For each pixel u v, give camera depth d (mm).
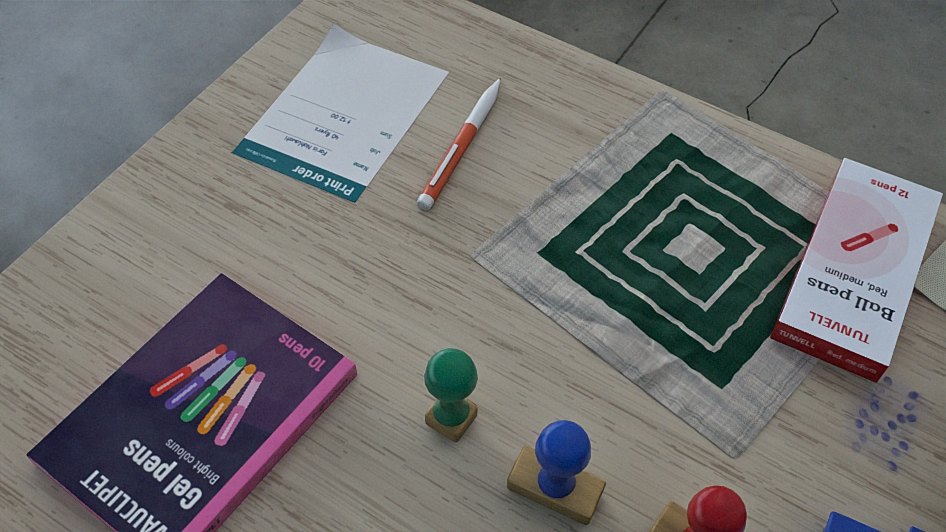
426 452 583
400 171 709
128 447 566
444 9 811
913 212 662
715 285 653
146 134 2001
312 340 609
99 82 2085
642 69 2130
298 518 558
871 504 568
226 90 754
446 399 538
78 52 2137
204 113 739
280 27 796
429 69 769
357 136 727
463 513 561
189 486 553
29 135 1995
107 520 541
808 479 576
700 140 729
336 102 747
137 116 2029
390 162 714
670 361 619
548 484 547
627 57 2151
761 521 561
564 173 708
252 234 674
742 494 570
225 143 722
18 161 1955
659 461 581
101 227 676
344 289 649
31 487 567
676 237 676
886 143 2013
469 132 718
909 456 585
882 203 667
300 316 636
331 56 776
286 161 712
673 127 736
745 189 700
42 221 1869
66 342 623
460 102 750
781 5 2257
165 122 2021
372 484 571
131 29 2182
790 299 620
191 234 674
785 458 583
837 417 599
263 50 780
